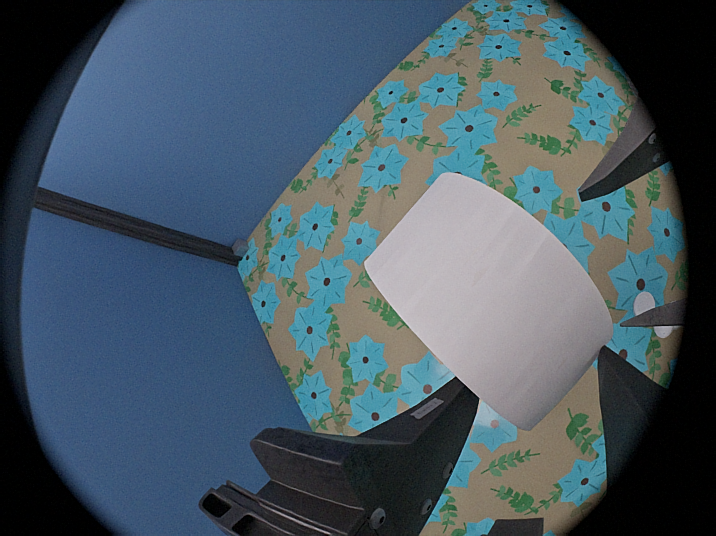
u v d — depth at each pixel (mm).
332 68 519
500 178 402
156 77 372
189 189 566
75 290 351
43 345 251
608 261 285
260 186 651
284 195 686
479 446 341
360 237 535
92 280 391
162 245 587
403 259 102
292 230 644
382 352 466
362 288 512
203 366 458
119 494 204
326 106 581
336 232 570
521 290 77
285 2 374
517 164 387
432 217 102
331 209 590
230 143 543
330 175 611
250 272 703
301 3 386
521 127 387
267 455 64
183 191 562
